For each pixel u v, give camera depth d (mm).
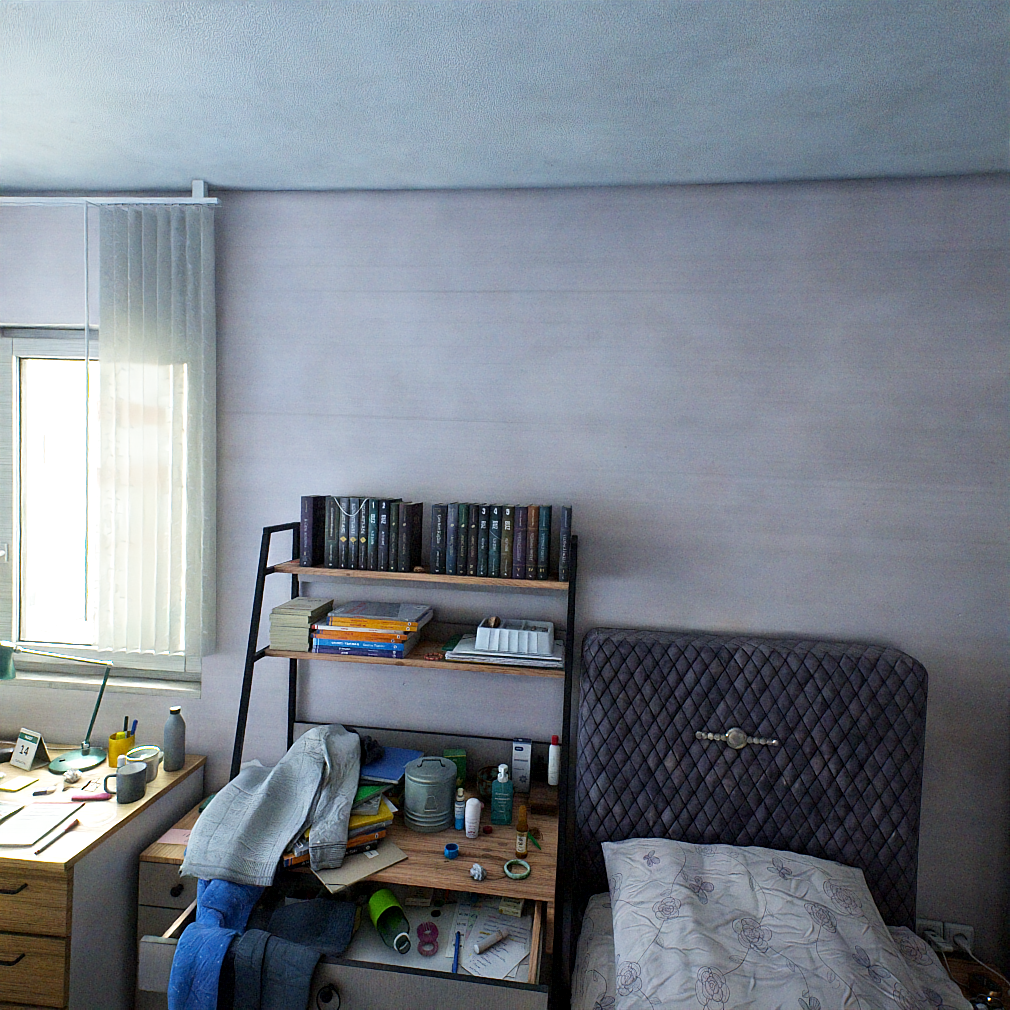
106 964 1903
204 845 1683
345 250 2201
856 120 1674
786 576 2067
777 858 1787
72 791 2068
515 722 2198
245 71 1556
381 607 2120
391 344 2195
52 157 2063
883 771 1855
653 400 2095
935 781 2039
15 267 2354
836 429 2029
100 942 1873
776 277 2032
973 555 1997
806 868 1765
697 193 2051
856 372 2015
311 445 2246
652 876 1726
